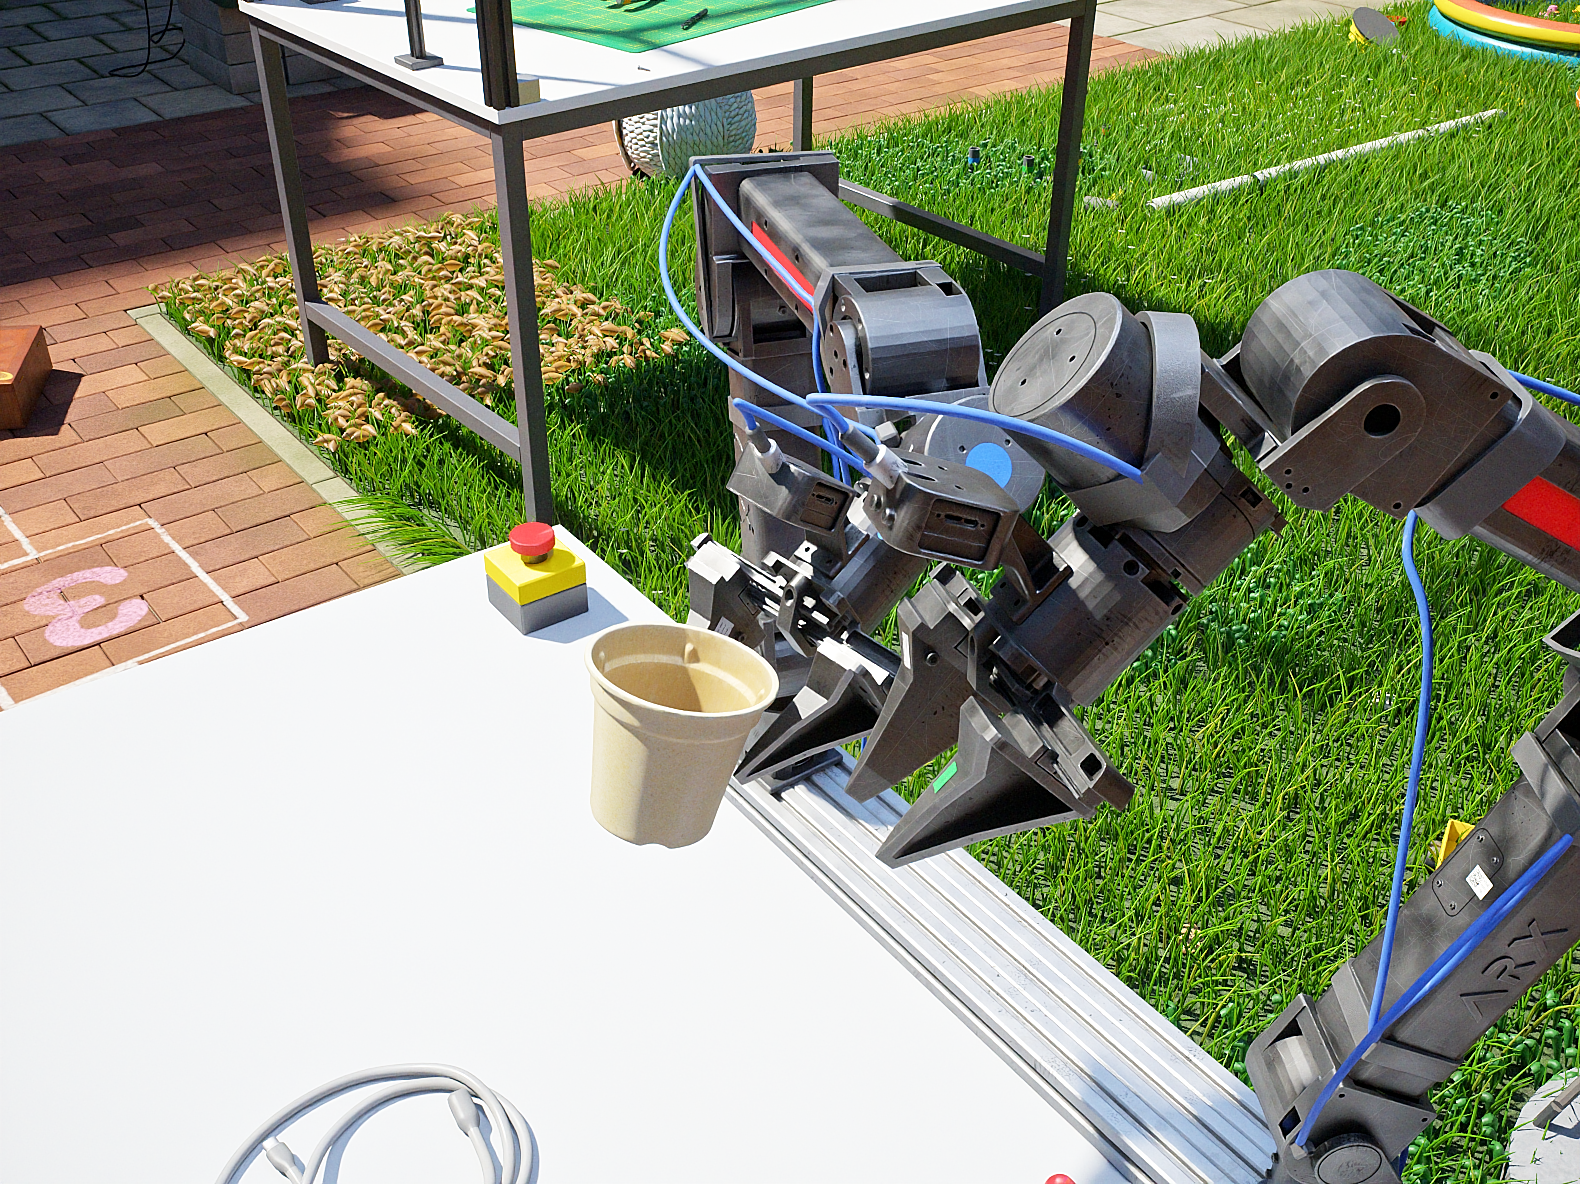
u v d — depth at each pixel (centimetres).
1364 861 219.2
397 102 522.0
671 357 340.0
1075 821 225.7
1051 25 620.9
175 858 115.2
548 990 104.9
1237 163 462.4
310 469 310.7
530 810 120.1
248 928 109.4
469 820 119.0
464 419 286.9
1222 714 234.3
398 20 283.6
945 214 431.9
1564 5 621.2
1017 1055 99.3
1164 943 204.3
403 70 256.1
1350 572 273.5
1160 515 57.6
